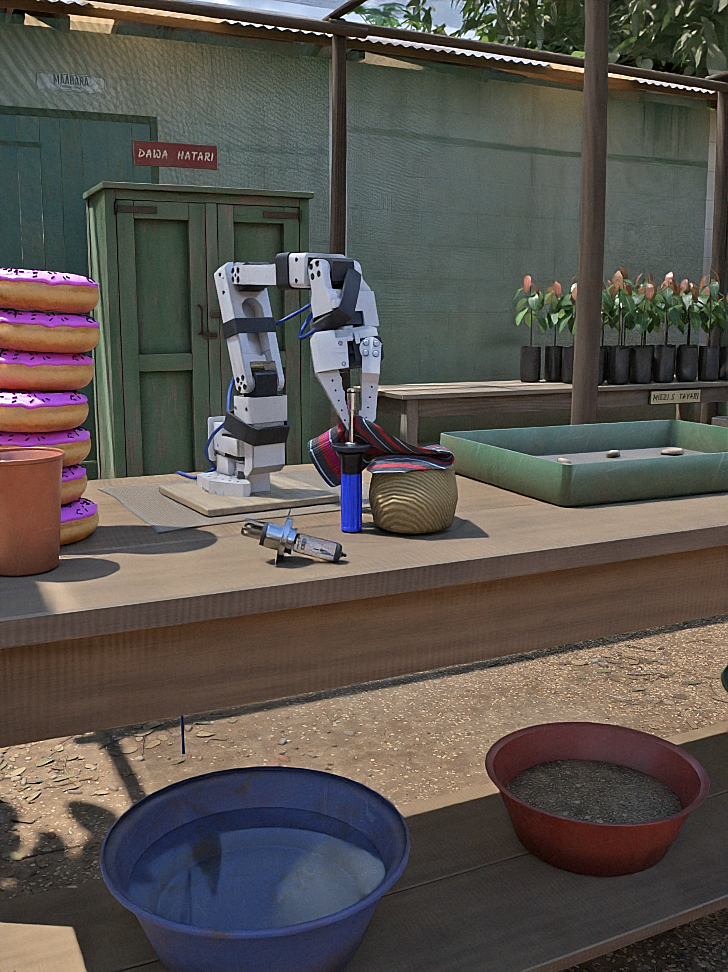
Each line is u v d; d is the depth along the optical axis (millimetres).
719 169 5818
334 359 919
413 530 908
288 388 4309
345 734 2124
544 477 1075
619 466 1065
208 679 785
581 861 1232
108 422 4113
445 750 2050
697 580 1014
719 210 5859
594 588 952
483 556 849
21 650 714
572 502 1048
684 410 5820
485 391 4603
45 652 722
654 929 1148
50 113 4190
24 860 1623
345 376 4943
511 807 1282
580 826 1198
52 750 2039
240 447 1069
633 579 973
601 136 3044
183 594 732
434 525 911
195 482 1147
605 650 2654
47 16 5470
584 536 919
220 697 792
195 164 4487
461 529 949
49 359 847
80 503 901
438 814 1404
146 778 1920
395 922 1151
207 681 785
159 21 5290
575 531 940
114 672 749
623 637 2760
